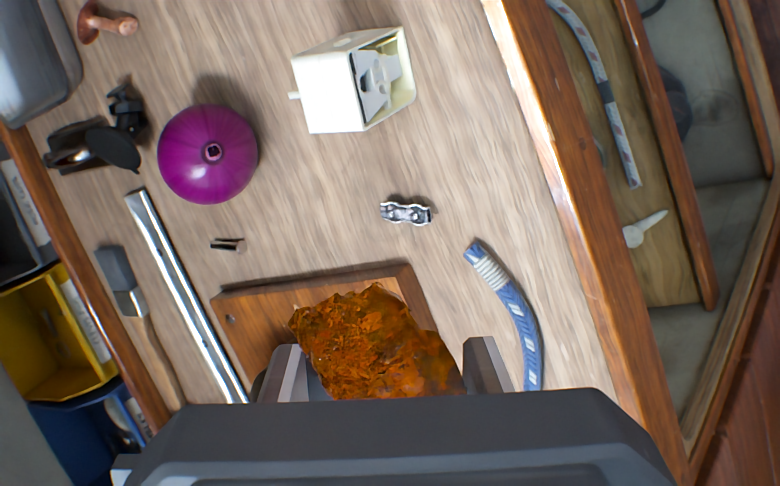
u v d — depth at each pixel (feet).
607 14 2.545
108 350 2.742
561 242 1.625
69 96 2.185
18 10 2.292
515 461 0.478
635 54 2.481
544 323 1.744
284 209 2.031
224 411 0.533
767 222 3.116
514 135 1.571
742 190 3.663
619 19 2.460
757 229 3.096
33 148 2.569
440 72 1.596
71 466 3.210
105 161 2.301
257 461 0.478
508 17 1.404
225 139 1.807
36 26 2.273
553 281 1.680
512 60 1.432
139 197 2.305
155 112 2.141
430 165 1.718
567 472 0.469
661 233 2.805
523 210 1.641
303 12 1.711
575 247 1.542
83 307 2.815
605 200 1.614
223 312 2.262
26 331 3.152
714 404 2.201
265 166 1.997
